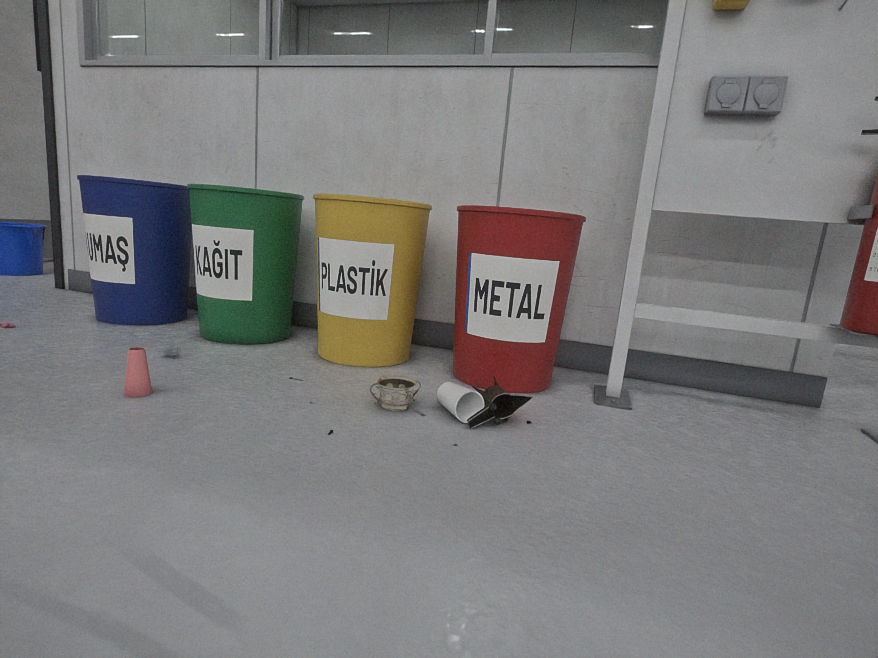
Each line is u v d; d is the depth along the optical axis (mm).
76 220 2358
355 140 1900
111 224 1759
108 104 2197
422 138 1826
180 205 1874
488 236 1383
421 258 1643
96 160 2266
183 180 2151
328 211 1512
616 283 1717
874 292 1144
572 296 1766
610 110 1635
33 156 3178
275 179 2024
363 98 1865
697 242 1625
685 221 1625
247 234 1639
